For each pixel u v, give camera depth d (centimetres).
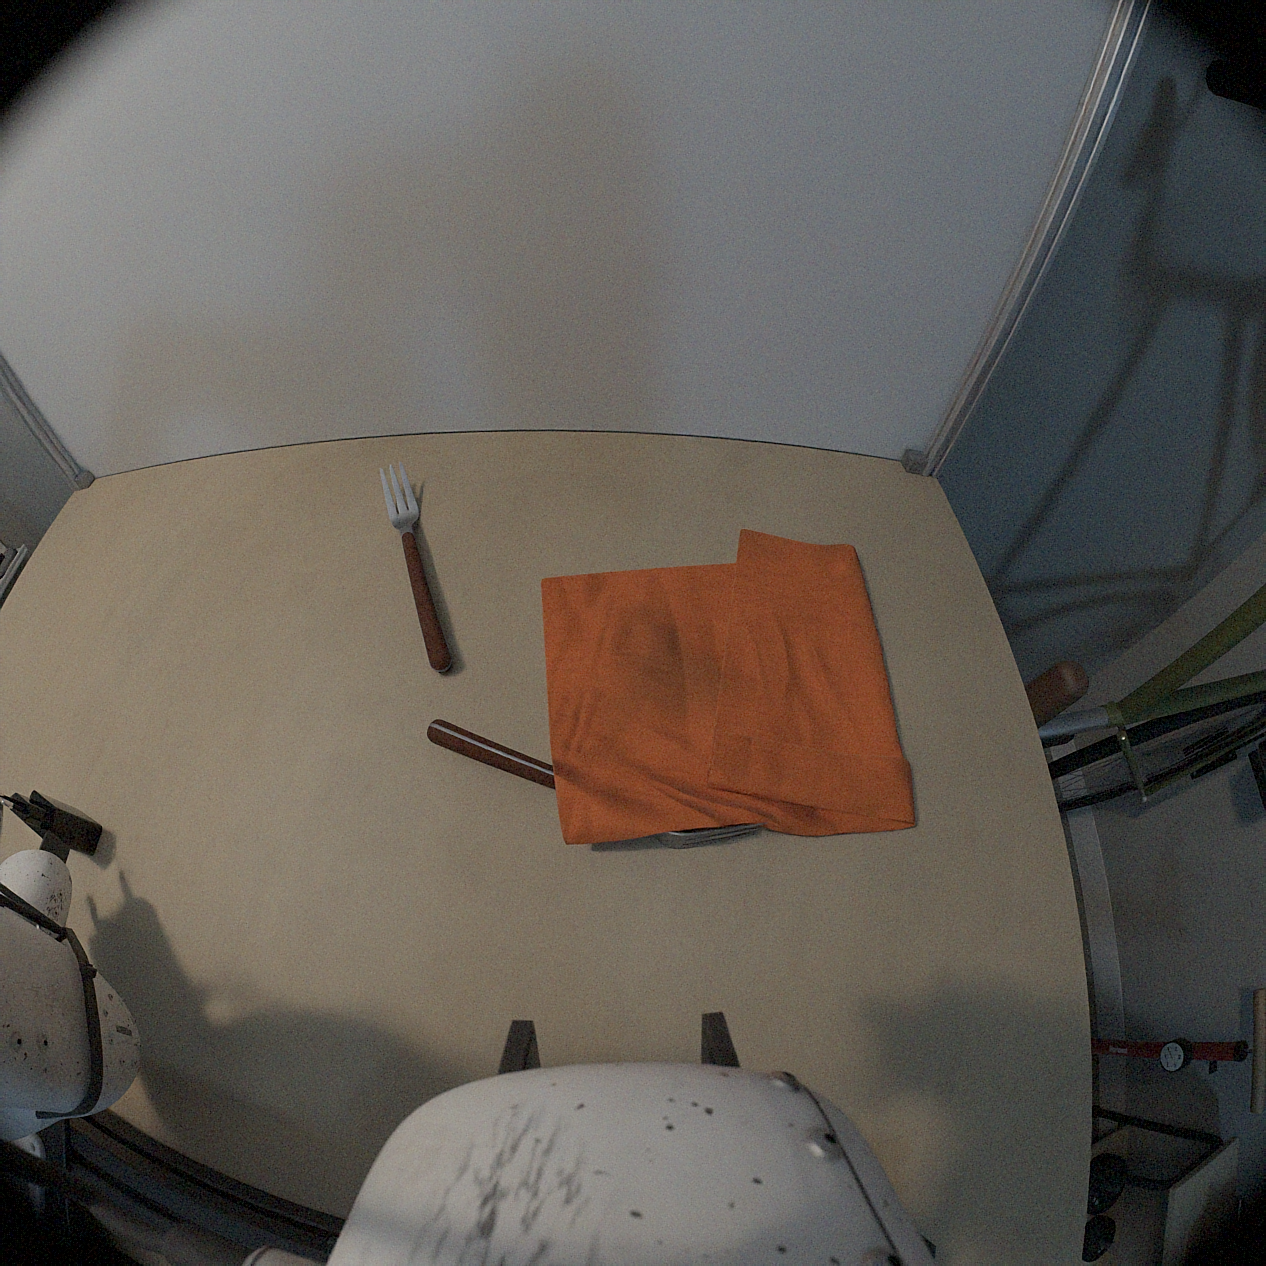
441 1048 20.3
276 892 23.3
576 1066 5.6
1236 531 59.3
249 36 12.2
